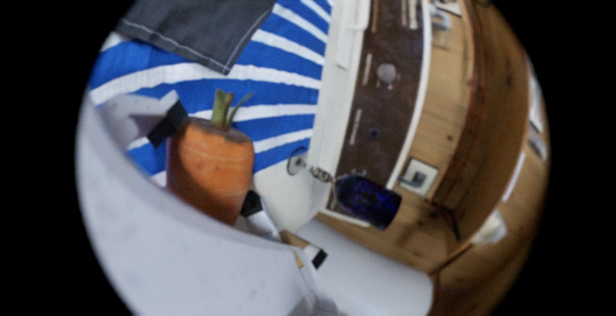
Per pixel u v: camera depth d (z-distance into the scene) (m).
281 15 0.084
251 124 0.121
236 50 0.075
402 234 0.514
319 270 0.341
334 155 0.328
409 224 0.485
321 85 0.188
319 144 0.253
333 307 0.058
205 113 0.080
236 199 0.069
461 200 0.306
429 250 0.427
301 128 0.189
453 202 0.339
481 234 0.150
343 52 0.183
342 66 0.199
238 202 0.071
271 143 0.153
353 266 0.354
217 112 0.059
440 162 0.358
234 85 0.091
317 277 0.090
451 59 0.215
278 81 0.125
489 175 0.175
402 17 0.140
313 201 0.341
